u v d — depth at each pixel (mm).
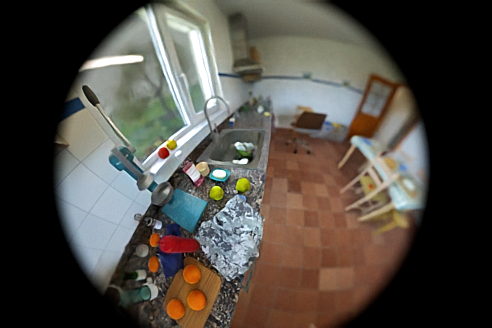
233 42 813
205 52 588
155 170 432
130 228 282
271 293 529
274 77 1821
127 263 203
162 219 397
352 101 1393
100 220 156
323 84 1493
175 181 583
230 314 130
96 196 156
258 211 397
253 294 546
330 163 1579
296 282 557
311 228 926
